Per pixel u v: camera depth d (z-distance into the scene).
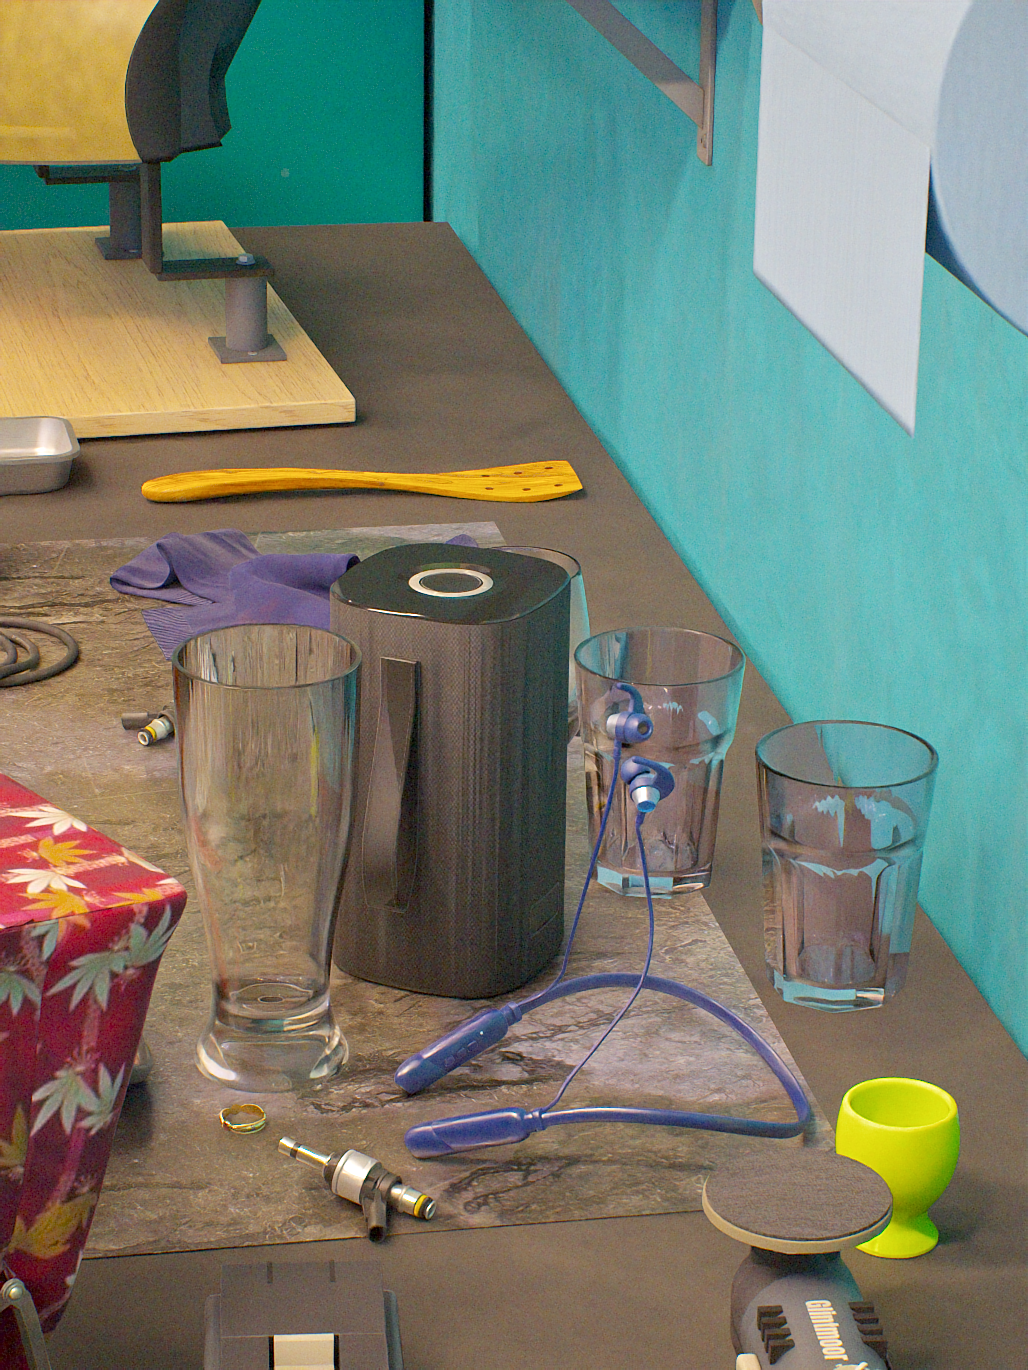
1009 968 1.718
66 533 2.357
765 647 2.164
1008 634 1.692
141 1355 1.408
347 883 1.712
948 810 1.804
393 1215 1.513
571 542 2.354
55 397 2.576
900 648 1.874
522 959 1.715
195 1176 1.542
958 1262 1.484
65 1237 1.274
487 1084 1.627
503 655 1.647
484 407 2.644
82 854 1.267
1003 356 1.678
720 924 1.794
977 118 1.113
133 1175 1.543
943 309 1.768
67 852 1.268
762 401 2.139
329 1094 1.615
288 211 3.317
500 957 1.703
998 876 1.727
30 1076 1.234
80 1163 1.263
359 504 2.423
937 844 1.826
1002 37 1.105
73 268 2.926
